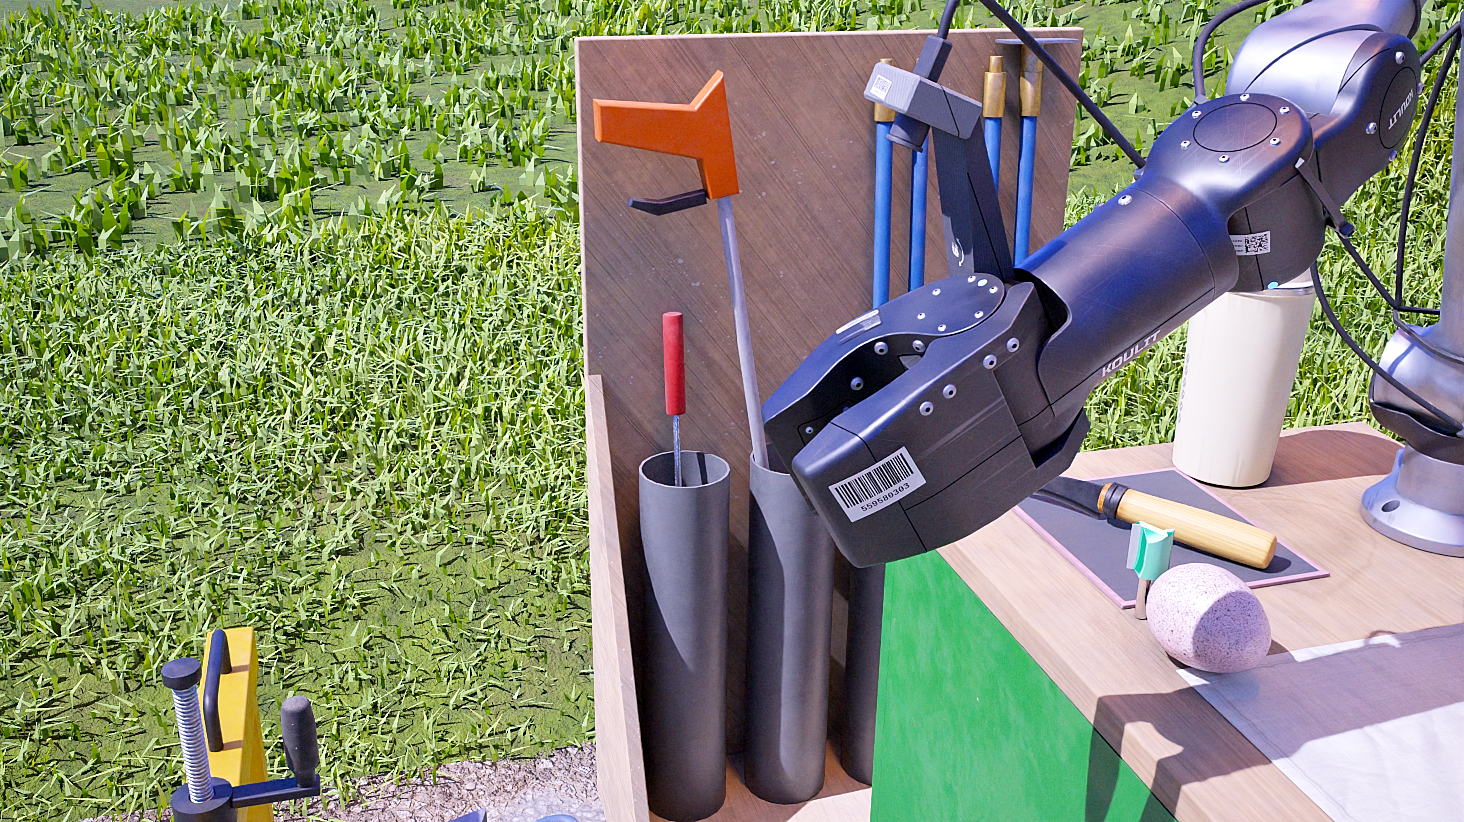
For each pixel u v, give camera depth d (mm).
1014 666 856
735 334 1595
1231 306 959
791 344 1619
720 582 1588
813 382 593
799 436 603
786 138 1523
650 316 1557
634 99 1461
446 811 1759
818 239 1579
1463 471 912
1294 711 742
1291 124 584
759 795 1734
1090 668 782
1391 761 701
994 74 1539
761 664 1662
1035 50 602
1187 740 718
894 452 554
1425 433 922
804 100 1513
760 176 1531
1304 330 971
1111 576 879
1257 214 587
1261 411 983
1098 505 940
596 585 1638
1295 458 1066
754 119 1505
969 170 570
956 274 610
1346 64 604
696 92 1476
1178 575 772
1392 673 779
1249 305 952
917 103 543
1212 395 990
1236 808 666
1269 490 1011
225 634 1406
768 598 1622
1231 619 742
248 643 1483
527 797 1788
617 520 1555
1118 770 742
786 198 1550
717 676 1632
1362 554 917
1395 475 982
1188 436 1017
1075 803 793
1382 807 666
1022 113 1565
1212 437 1000
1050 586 871
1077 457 1064
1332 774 690
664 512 1533
